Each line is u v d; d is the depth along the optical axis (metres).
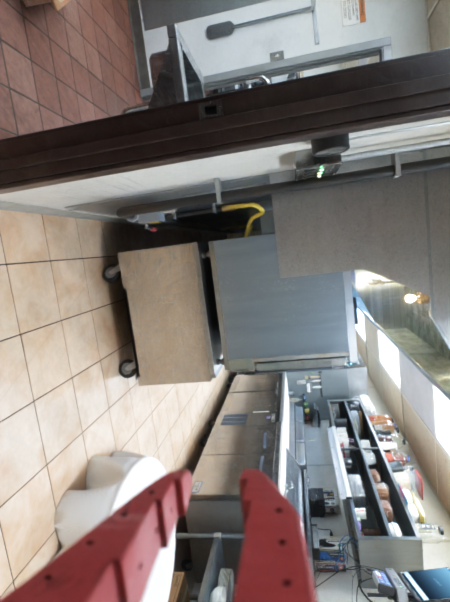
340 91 1.016
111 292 2.515
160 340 2.361
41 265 1.844
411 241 1.580
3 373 1.543
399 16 2.996
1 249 1.599
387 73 0.990
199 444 4.140
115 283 2.584
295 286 2.200
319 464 4.721
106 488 1.853
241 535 2.853
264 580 0.069
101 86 2.671
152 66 1.434
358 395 5.692
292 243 1.662
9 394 1.564
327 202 1.612
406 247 1.587
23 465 1.600
